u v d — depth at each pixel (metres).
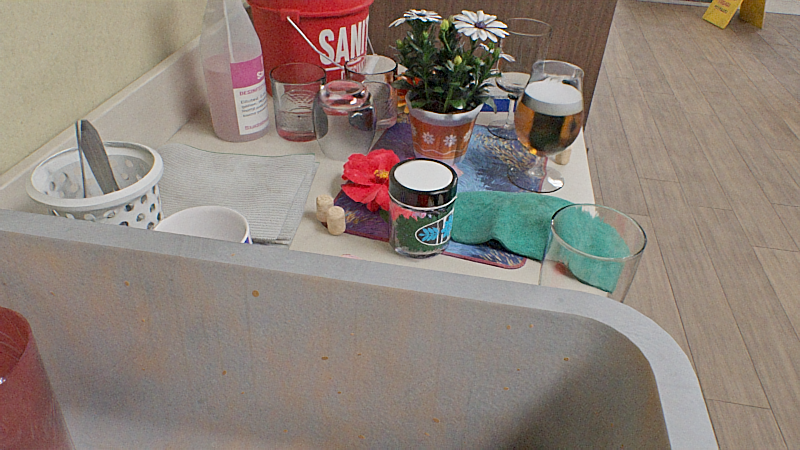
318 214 0.697
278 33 0.891
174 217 0.562
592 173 2.606
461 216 0.700
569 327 0.349
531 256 0.661
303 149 0.851
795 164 2.756
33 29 0.615
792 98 3.405
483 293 0.357
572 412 0.374
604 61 3.764
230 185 0.744
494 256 0.665
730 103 3.305
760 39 4.280
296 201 0.719
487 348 0.367
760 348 1.794
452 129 0.775
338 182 0.783
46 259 0.391
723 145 2.882
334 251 0.665
